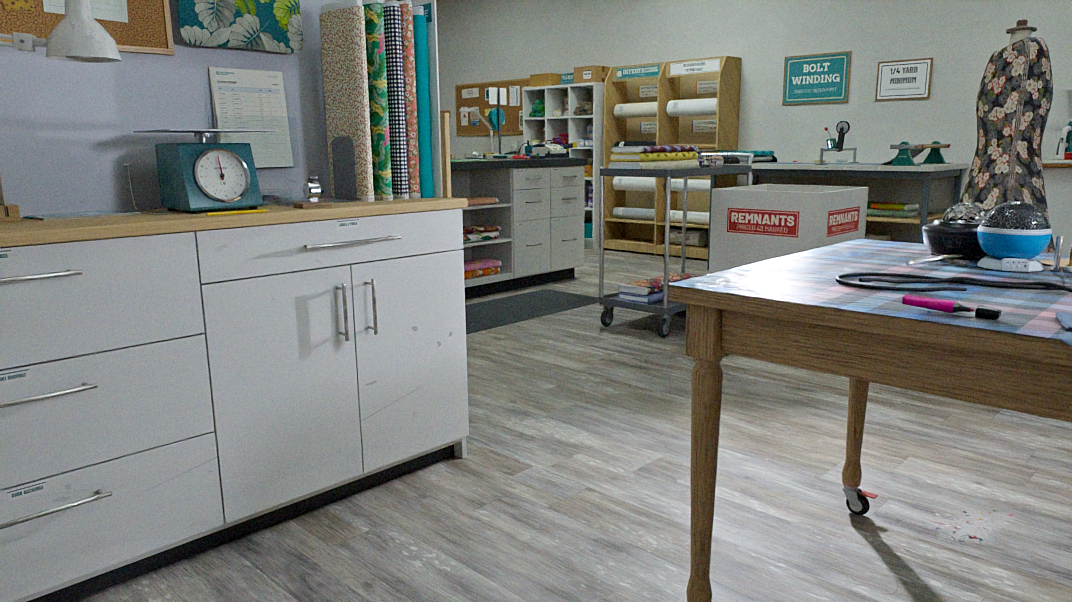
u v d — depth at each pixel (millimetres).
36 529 1616
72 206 1914
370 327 2145
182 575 1846
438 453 2492
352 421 2160
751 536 2002
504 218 5336
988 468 2403
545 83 7726
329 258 2037
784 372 3428
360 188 2231
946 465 2428
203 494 1872
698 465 1480
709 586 1539
